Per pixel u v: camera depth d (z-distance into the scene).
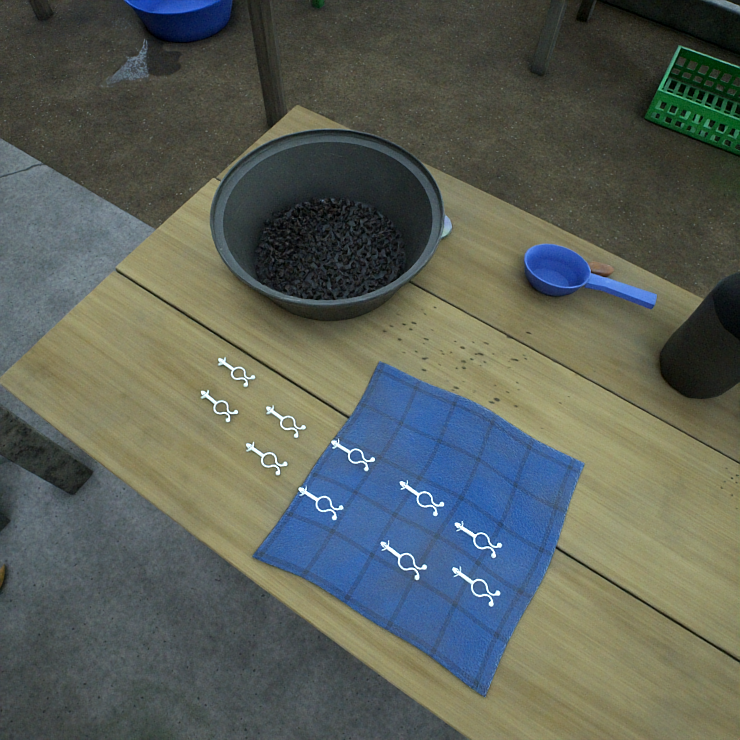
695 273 1.792
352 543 0.611
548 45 2.134
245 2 2.471
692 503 0.637
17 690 1.219
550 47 2.138
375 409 0.685
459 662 0.557
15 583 1.325
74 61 2.264
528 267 0.743
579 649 0.566
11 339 1.642
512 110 2.146
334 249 0.790
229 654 1.265
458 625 0.574
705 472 0.655
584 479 0.649
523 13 2.463
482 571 0.599
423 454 0.660
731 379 0.635
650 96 2.208
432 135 2.071
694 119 2.140
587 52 2.335
